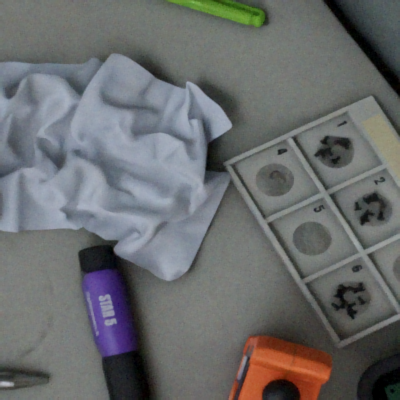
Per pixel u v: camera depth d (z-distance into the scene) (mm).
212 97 521
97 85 492
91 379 483
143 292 494
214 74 524
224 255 499
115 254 498
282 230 501
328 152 508
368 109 513
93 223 499
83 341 487
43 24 529
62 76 499
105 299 475
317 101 521
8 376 473
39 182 492
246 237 502
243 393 378
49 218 502
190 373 484
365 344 489
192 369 485
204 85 522
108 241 500
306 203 499
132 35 529
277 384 368
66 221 492
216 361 486
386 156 506
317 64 526
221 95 521
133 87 501
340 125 515
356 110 512
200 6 525
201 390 482
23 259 497
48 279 495
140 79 502
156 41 528
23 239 500
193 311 492
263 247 501
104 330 471
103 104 490
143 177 504
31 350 486
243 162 509
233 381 483
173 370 484
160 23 531
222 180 497
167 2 534
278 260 499
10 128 497
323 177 508
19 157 504
